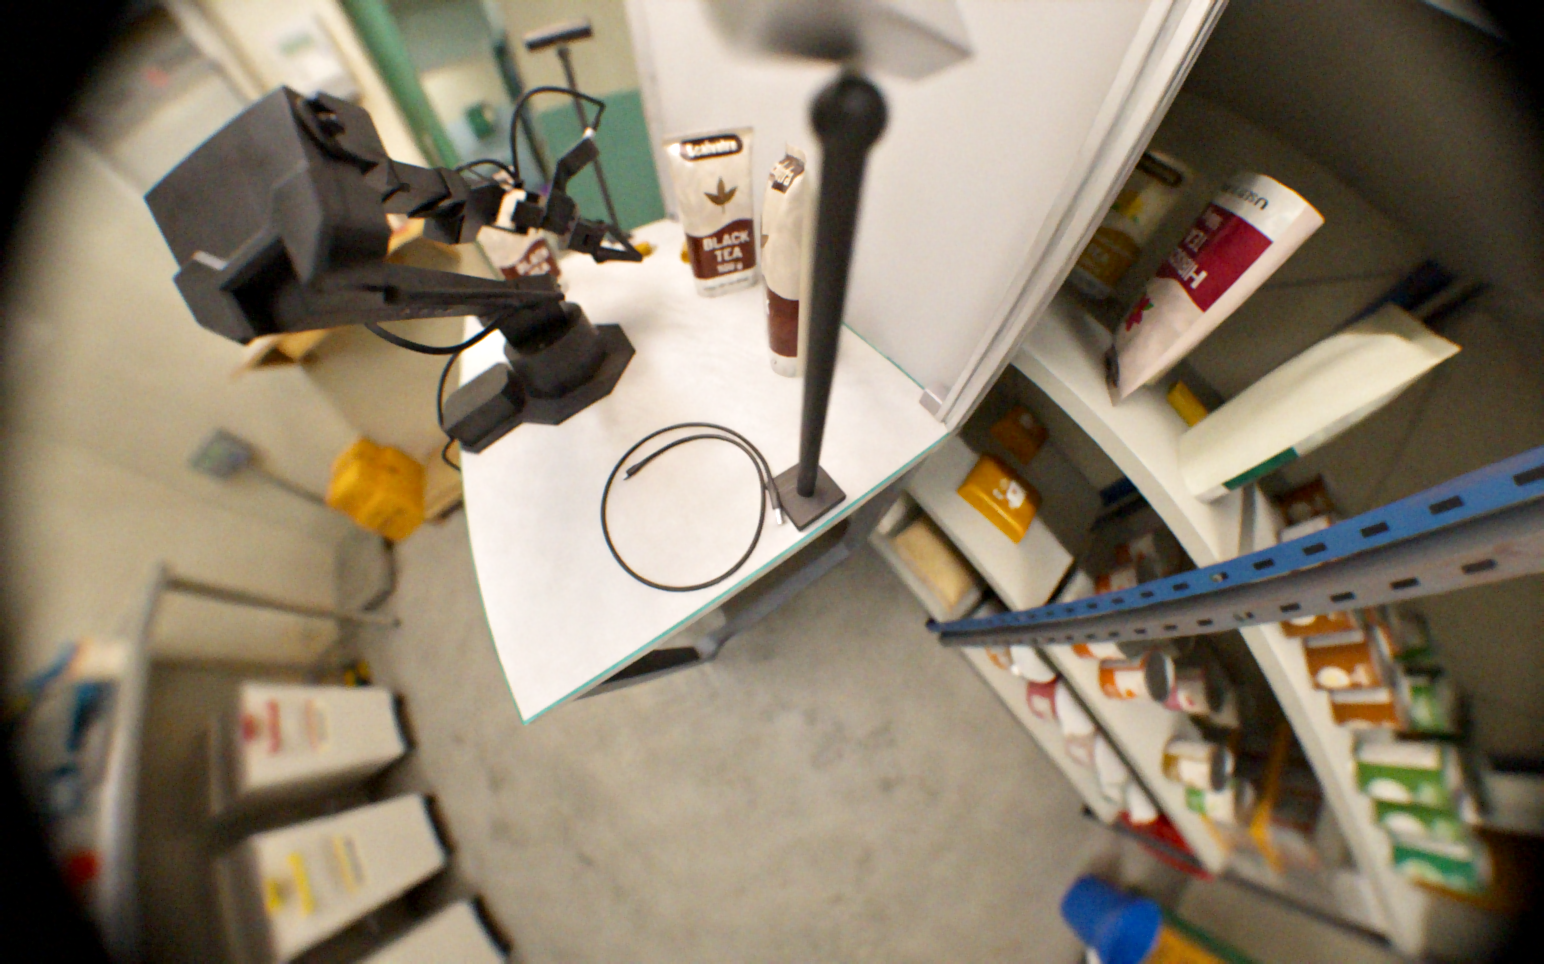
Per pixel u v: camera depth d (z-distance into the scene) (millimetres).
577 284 513
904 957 474
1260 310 223
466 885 429
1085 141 102
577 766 720
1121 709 441
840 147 70
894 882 612
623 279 512
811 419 203
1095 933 346
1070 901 489
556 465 330
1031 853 622
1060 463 699
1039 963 402
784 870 631
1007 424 678
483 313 217
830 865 643
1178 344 187
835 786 762
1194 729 397
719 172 310
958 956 460
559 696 226
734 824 694
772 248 251
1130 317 234
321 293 52
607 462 334
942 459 680
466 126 2002
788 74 220
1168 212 234
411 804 446
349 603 732
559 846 583
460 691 755
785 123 278
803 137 278
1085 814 654
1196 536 215
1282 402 128
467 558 977
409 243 550
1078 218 138
